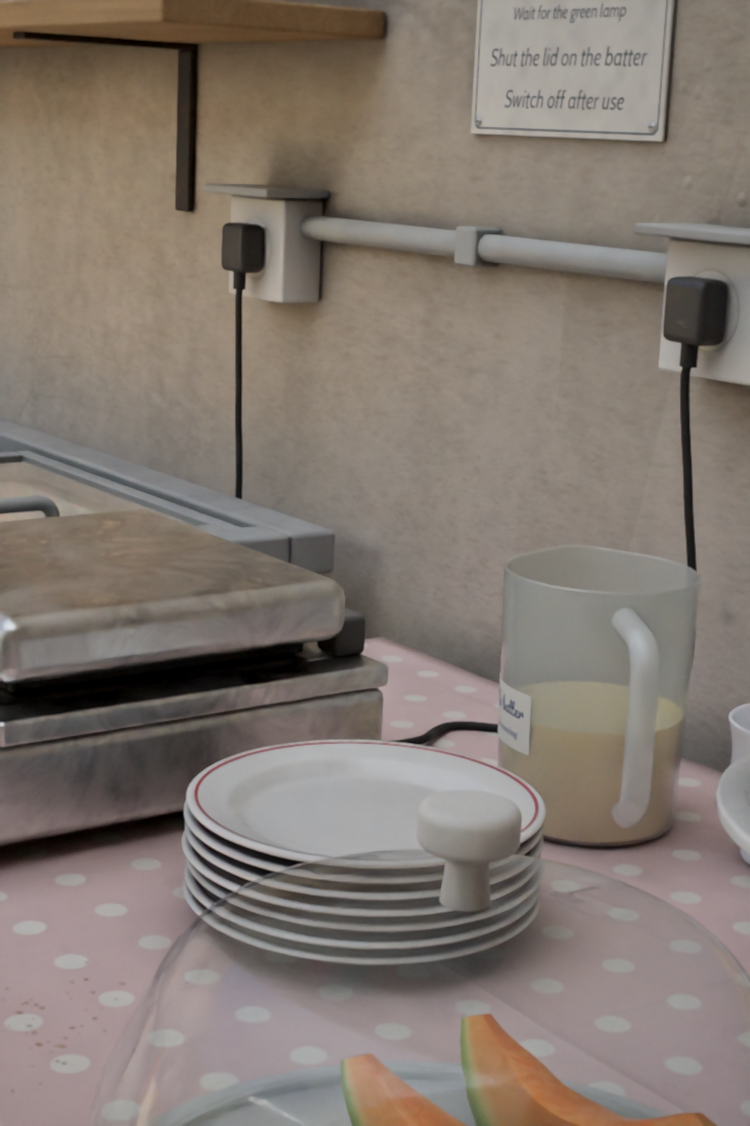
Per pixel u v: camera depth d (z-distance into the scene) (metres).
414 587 1.516
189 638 1.045
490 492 1.426
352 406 1.562
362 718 1.124
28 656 0.990
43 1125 0.753
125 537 1.190
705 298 1.143
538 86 1.332
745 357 1.150
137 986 0.877
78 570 1.098
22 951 0.909
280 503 1.665
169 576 1.093
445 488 1.470
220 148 1.690
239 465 1.621
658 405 1.272
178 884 0.997
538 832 0.929
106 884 0.993
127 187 1.835
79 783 1.020
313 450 1.615
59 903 0.966
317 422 1.606
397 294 1.497
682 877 1.038
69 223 1.940
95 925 0.942
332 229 1.520
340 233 1.512
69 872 1.006
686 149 1.229
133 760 1.037
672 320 1.163
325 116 1.554
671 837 1.096
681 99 1.228
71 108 1.913
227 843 0.900
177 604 1.042
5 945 0.915
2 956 0.903
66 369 1.977
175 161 1.756
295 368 1.626
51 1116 0.760
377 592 1.558
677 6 1.223
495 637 1.438
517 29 1.345
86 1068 0.800
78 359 1.953
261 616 1.070
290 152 1.600
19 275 2.046
